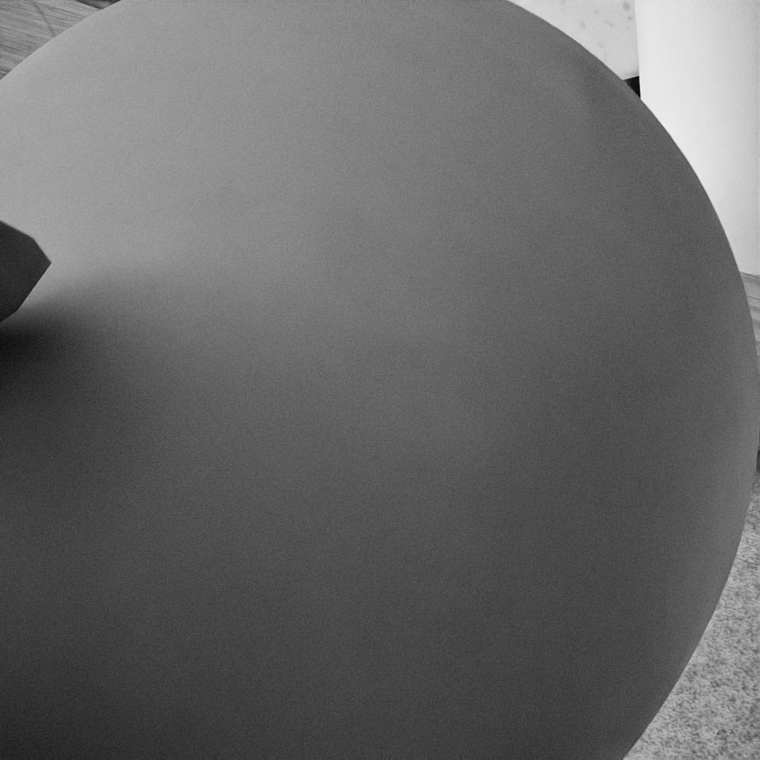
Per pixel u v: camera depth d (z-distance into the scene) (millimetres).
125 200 91
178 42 100
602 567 94
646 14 312
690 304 102
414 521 86
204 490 83
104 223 90
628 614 97
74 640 80
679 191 107
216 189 91
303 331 87
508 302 92
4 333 88
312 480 85
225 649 82
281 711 83
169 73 97
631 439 95
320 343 87
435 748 88
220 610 82
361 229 90
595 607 94
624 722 102
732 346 107
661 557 98
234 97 95
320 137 93
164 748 80
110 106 96
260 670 83
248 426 85
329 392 86
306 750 84
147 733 80
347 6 103
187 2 105
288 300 88
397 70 98
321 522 84
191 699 81
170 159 92
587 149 101
